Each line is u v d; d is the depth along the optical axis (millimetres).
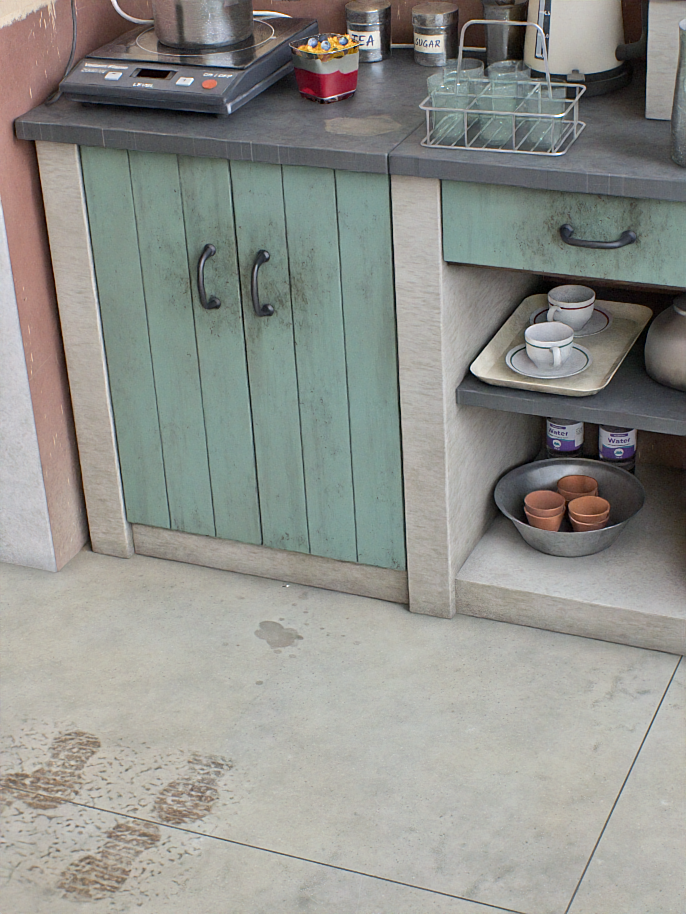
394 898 2446
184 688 2888
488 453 3068
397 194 2689
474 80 2721
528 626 2984
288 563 3122
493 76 2922
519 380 2866
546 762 2679
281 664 2931
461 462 2942
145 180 2856
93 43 3068
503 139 2657
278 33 2967
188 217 2857
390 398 2864
